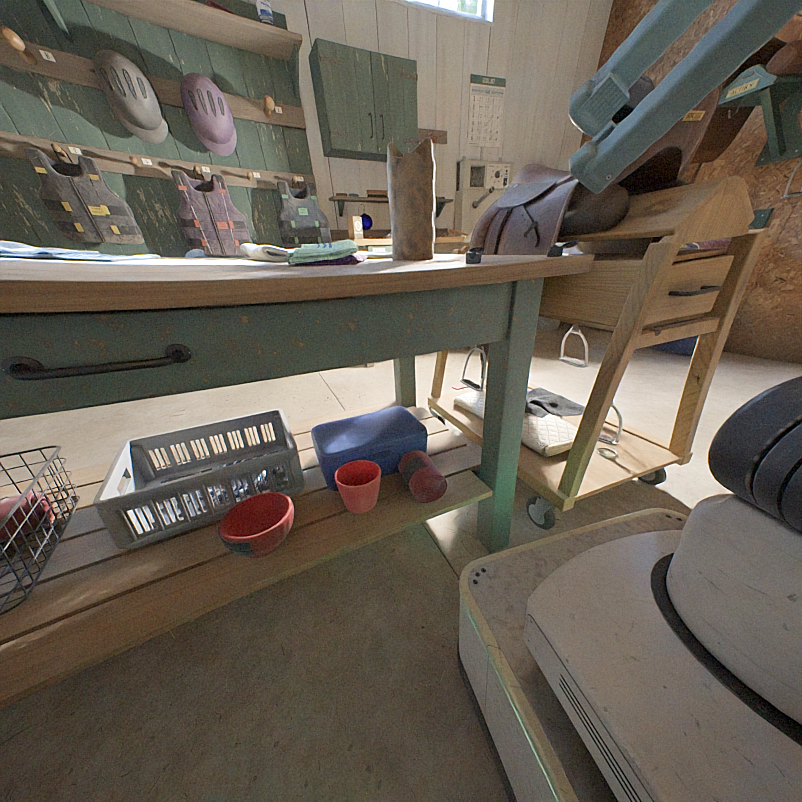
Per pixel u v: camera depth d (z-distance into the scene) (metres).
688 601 0.405
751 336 2.376
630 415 1.701
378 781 0.616
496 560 0.636
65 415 1.903
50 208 1.880
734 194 0.736
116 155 1.955
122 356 0.429
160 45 1.912
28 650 0.611
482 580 0.601
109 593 0.680
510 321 0.681
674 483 1.245
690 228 0.726
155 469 0.957
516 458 0.858
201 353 0.460
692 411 1.017
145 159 1.994
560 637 0.403
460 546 1.002
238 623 0.842
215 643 0.809
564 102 2.902
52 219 1.969
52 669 0.582
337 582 0.915
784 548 0.353
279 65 2.095
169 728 0.697
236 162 2.152
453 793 0.604
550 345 2.845
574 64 2.829
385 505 0.837
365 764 0.632
